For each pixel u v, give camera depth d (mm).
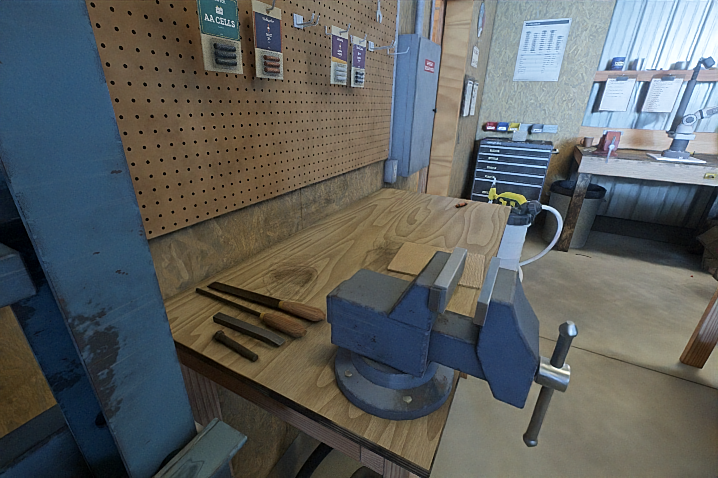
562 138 3423
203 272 761
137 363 256
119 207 222
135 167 562
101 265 219
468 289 756
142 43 533
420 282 390
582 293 2438
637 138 3145
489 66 3505
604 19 2968
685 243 3327
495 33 3381
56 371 299
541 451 1319
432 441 415
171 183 625
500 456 1296
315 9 886
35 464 307
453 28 2559
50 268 195
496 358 383
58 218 194
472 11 2488
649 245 3320
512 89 3480
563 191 3066
